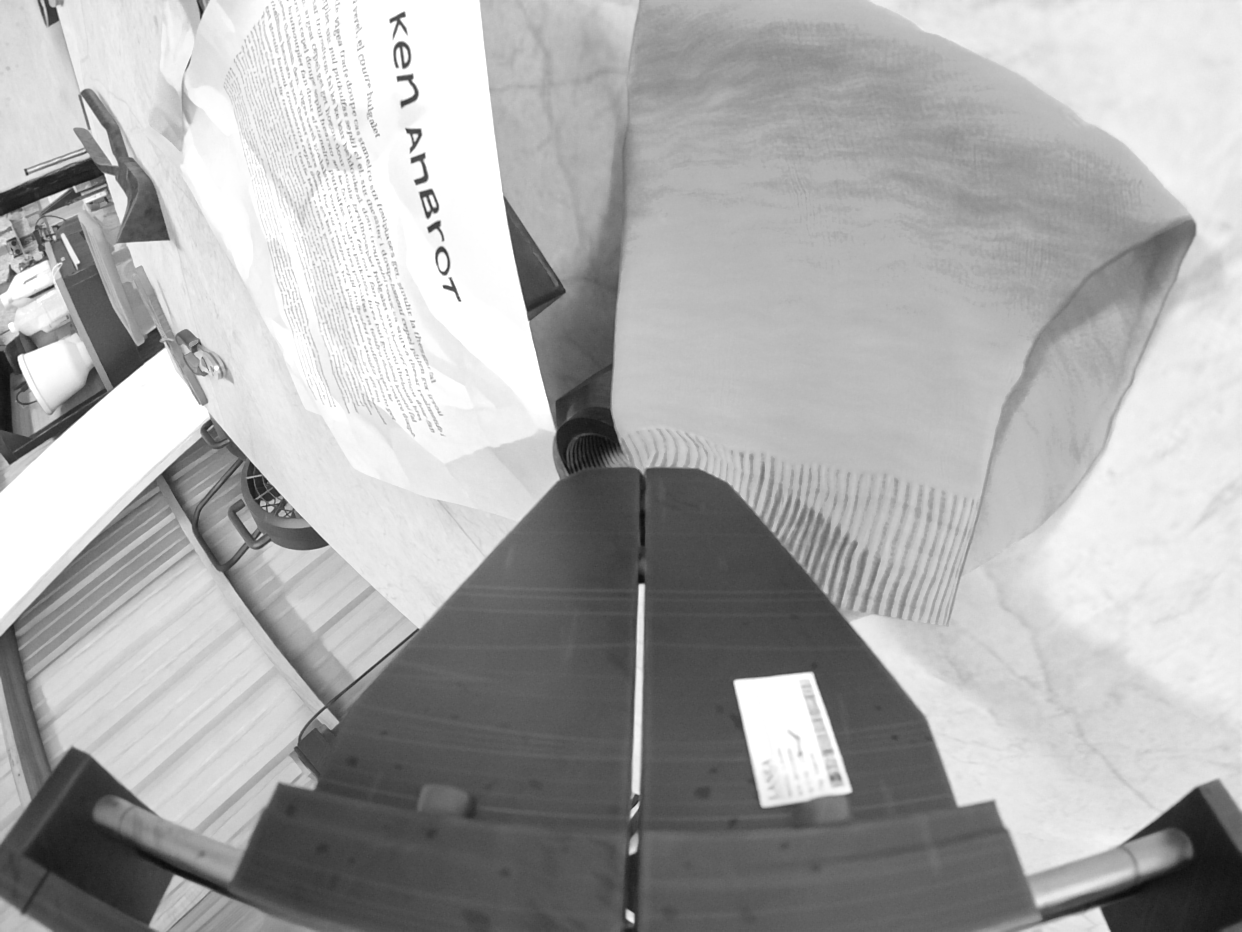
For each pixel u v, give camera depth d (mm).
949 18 57
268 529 855
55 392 1531
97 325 1612
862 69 63
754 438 110
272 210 180
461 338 140
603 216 122
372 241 141
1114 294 62
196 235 329
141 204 348
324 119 122
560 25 96
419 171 114
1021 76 51
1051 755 118
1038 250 64
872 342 94
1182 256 51
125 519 1629
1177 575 74
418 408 177
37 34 2498
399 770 50
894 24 56
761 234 98
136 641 1284
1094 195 51
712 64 79
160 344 2618
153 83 250
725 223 102
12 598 1042
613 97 102
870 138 71
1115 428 74
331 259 161
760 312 106
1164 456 69
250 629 1243
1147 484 73
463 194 111
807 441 104
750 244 101
